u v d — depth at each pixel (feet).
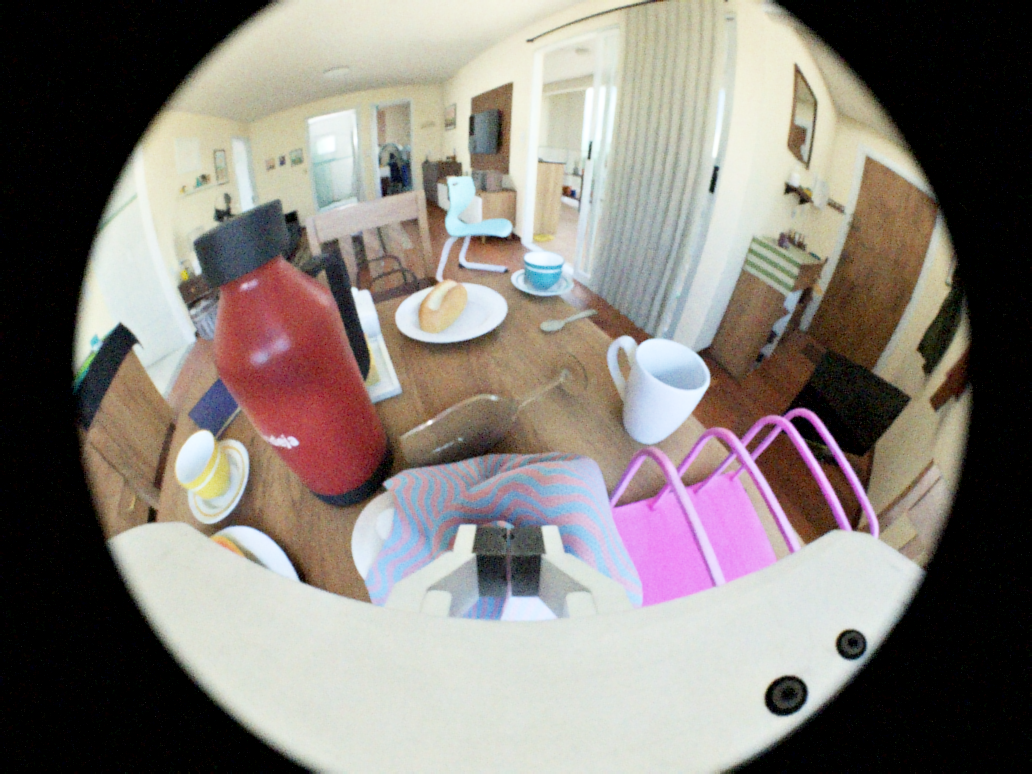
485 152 9.387
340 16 2.310
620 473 1.006
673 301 5.183
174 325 4.795
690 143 3.442
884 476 2.352
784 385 5.179
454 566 0.209
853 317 5.349
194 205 4.734
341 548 0.730
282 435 0.561
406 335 1.545
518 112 7.233
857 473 3.261
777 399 4.837
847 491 3.037
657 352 1.064
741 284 4.514
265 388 0.471
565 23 3.833
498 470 0.928
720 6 1.156
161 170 2.300
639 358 0.949
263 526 0.708
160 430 2.610
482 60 7.477
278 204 0.409
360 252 7.834
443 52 6.717
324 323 0.562
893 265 3.375
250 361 0.430
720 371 5.388
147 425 2.237
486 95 8.215
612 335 6.030
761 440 4.081
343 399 0.666
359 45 4.384
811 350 6.447
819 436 3.643
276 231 0.419
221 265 0.338
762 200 3.453
